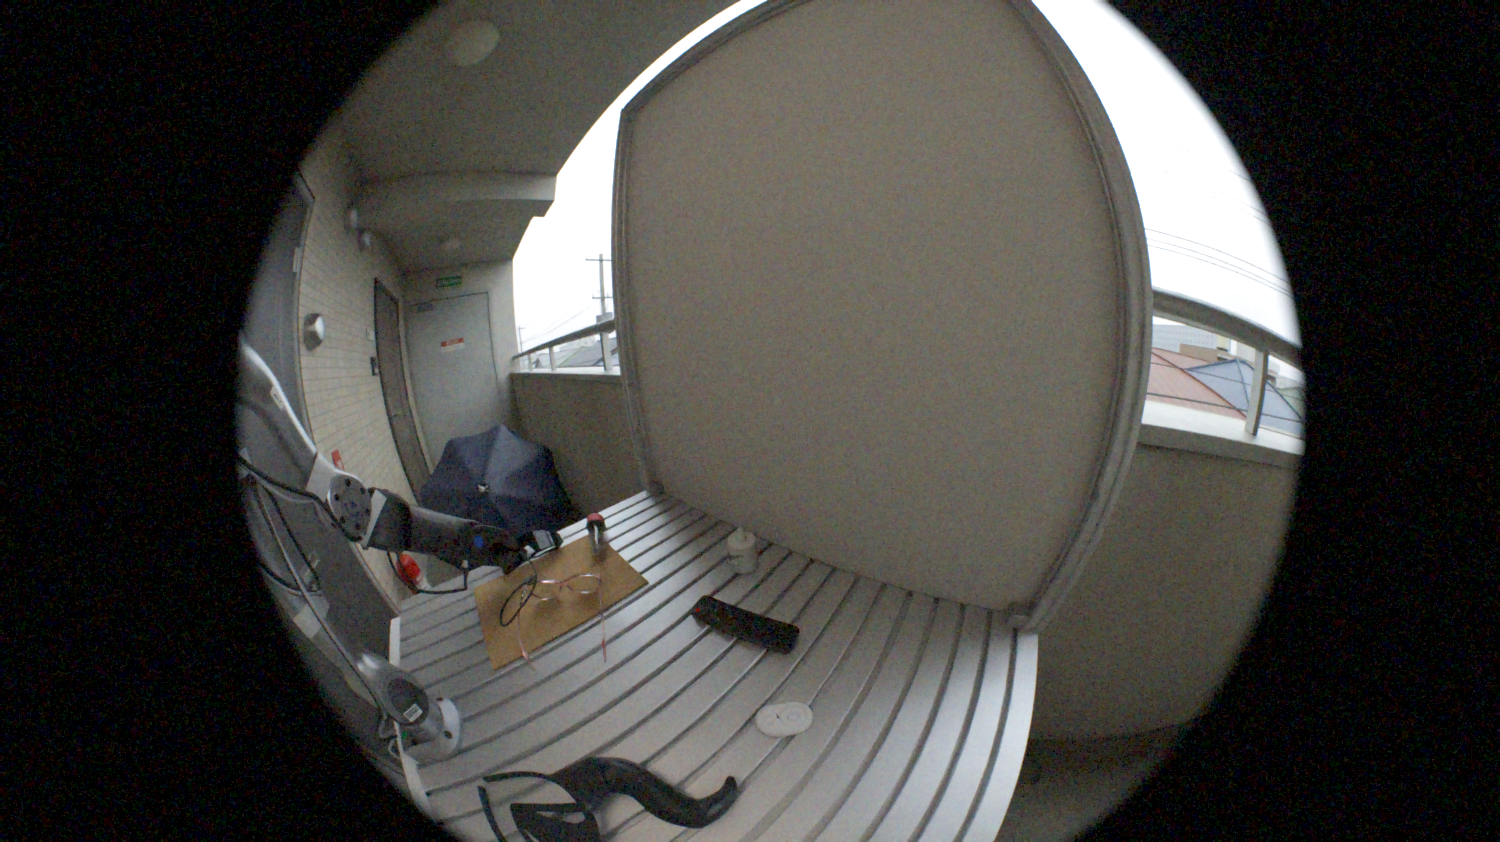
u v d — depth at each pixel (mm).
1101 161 89
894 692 211
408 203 516
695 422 541
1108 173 85
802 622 332
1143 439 176
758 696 228
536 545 403
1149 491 176
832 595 375
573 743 130
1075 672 232
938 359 277
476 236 1546
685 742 165
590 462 1270
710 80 310
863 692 227
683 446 587
